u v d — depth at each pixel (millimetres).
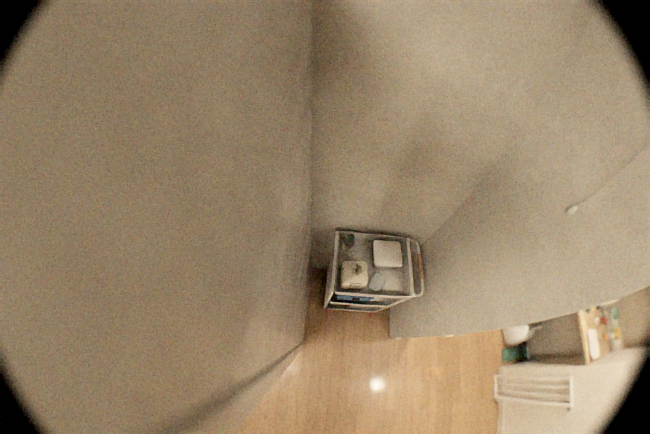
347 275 895
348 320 1513
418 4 276
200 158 97
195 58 72
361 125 580
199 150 95
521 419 729
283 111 246
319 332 1457
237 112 128
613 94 138
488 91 398
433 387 1186
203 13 64
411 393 1176
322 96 514
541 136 379
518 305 425
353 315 1536
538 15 188
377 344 1407
